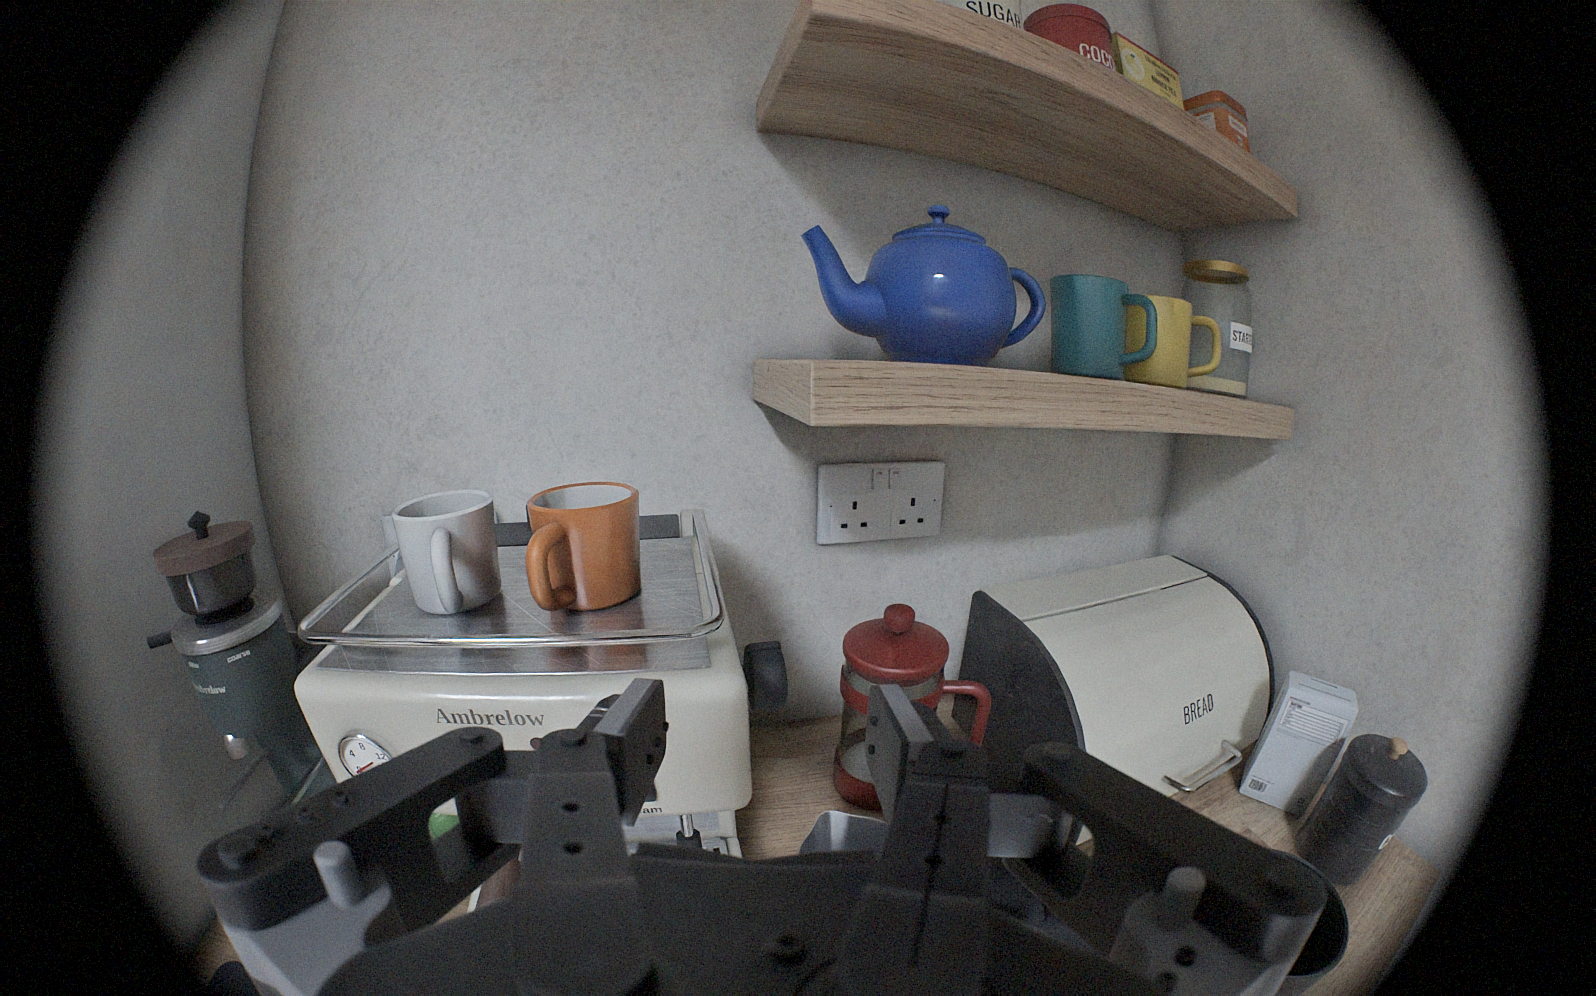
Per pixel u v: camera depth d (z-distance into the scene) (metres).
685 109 0.423
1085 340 0.420
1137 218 0.560
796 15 0.268
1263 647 0.475
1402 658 0.300
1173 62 0.479
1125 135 0.338
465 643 0.184
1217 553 0.596
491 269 0.425
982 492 0.607
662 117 0.420
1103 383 0.351
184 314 0.260
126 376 0.200
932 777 0.075
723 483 0.535
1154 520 0.699
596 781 0.062
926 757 0.083
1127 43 0.365
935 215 0.388
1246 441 0.536
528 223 0.422
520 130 0.390
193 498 0.294
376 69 0.318
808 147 0.460
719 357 0.501
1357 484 0.371
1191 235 0.566
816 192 0.476
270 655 0.264
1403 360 0.294
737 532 0.552
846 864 0.056
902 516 0.578
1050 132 0.373
